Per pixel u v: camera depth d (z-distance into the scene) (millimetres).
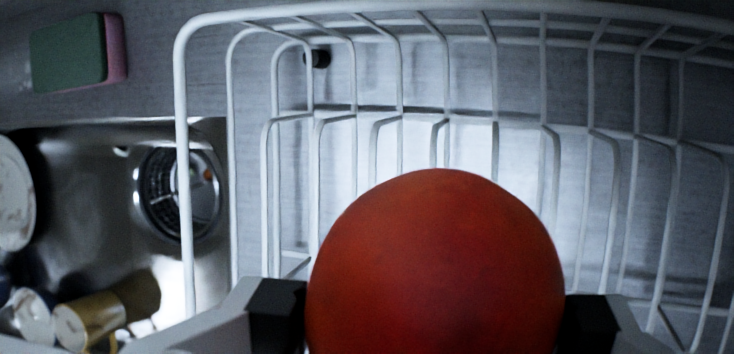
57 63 457
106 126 735
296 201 382
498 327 74
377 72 326
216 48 394
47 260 897
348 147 350
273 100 349
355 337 87
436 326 77
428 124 313
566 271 273
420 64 307
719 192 197
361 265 88
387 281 83
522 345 75
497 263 77
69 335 789
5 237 937
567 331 87
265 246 289
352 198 331
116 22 434
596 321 78
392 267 83
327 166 362
